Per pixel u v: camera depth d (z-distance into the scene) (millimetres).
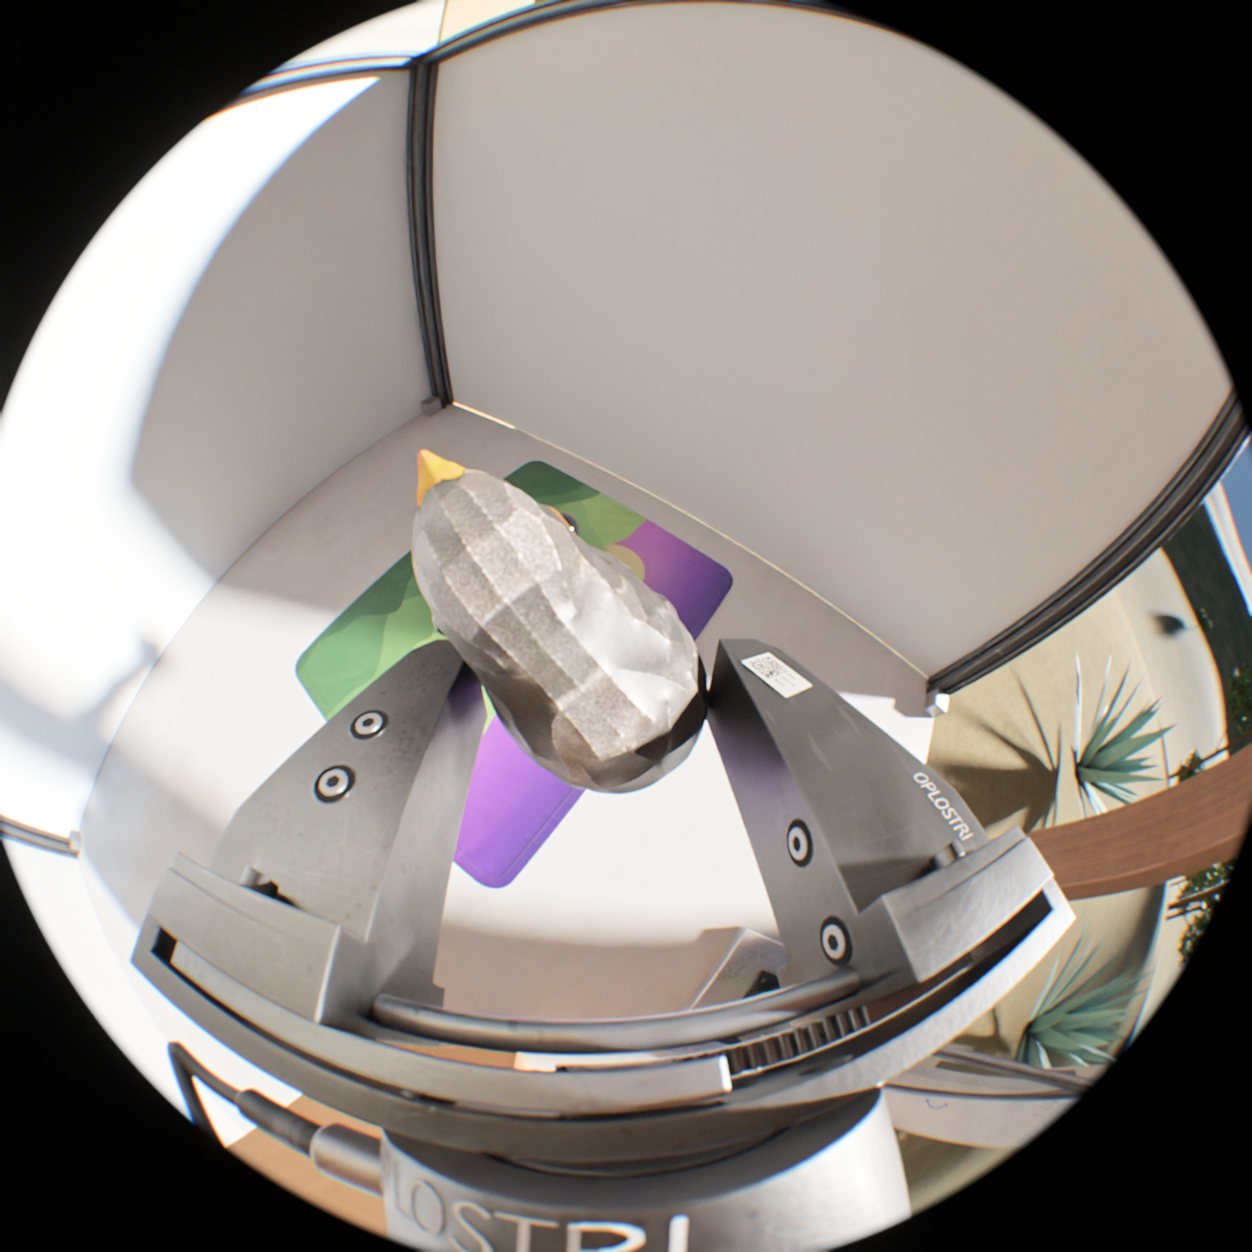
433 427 583
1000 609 314
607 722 67
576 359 430
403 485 506
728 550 513
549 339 422
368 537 453
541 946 266
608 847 322
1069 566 215
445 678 76
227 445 299
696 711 81
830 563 448
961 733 1345
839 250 183
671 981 259
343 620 389
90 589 146
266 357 276
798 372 302
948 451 257
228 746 286
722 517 504
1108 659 2024
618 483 550
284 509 453
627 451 511
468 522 57
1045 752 1339
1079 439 141
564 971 256
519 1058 187
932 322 183
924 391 235
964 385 203
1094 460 138
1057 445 165
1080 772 1104
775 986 243
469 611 57
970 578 324
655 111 122
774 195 168
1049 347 115
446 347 518
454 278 390
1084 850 230
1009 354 151
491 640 58
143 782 210
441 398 591
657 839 330
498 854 303
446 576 56
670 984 257
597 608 66
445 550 56
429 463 72
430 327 461
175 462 229
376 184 197
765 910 301
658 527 514
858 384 273
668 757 76
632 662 69
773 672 83
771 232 201
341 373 405
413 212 276
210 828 231
